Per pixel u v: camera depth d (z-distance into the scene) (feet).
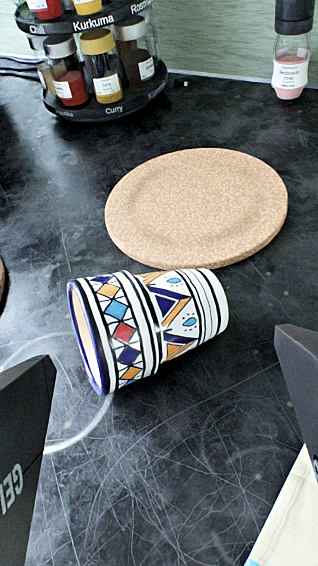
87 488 0.896
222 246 1.269
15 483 0.388
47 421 0.492
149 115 1.946
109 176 1.663
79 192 1.621
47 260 1.393
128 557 0.799
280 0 1.542
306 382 0.393
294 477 0.845
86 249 1.400
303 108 1.788
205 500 0.846
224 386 1.005
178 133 1.801
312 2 1.531
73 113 1.884
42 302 1.272
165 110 1.955
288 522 0.795
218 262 1.236
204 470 0.885
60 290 1.294
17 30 2.603
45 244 1.448
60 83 1.820
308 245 1.264
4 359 1.153
